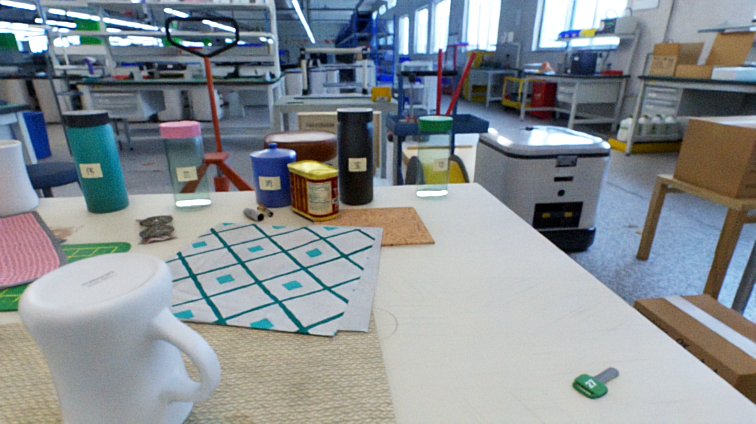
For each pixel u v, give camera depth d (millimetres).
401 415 332
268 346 404
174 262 572
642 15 5164
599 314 460
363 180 780
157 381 297
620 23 5140
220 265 562
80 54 4543
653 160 4241
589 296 494
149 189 3402
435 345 411
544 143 2087
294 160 786
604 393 351
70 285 281
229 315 446
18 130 2110
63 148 4915
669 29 4781
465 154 4060
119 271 299
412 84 1706
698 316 1110
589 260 2196
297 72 8761
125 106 4052
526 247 620
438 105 1800
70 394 275
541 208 2160
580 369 380
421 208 780
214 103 2540
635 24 5164
